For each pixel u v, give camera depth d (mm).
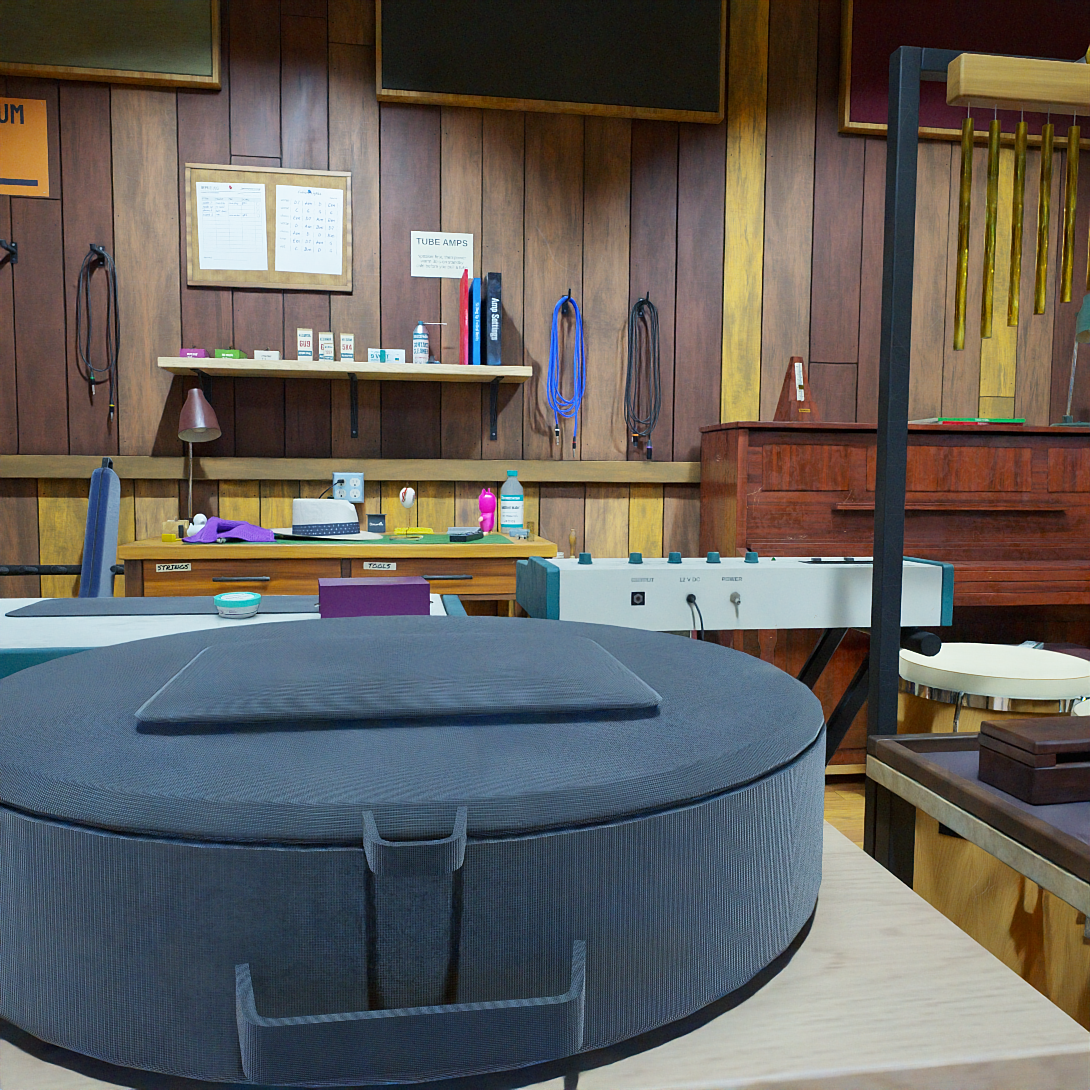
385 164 3188
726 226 3387
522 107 3216
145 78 3004
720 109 3294
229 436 3172
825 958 523
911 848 835
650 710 557
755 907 474
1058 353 3625
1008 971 511
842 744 3156
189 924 390
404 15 3110
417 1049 349
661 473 3367
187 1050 395
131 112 3053
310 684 536
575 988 367
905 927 560
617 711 554
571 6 3192
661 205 3343
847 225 3454
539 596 1242
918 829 1493
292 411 3198
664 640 799
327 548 2616
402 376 3115
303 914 385
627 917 421
